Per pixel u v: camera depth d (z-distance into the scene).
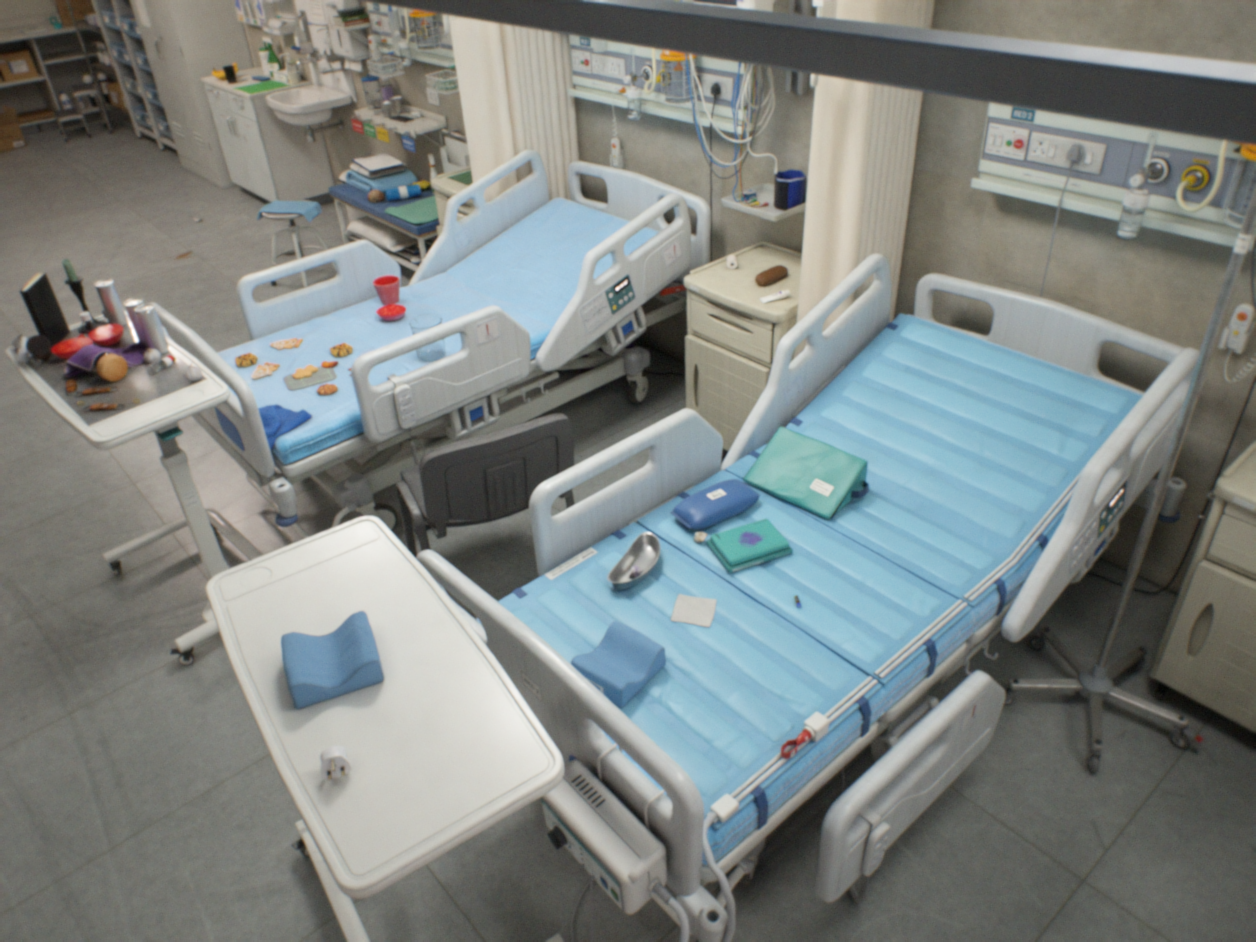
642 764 1.666
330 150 6.857
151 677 3.081
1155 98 0.369
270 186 6.796
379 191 5.610
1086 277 2.930
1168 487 2.817
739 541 2.467
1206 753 2.607
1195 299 2.710
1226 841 2.387
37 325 3.040
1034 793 2.534
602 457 2.521
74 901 2.432
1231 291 2.018
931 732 2.107
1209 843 2.385
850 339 3.083
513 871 2.431
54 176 8.113
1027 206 2.983
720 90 3.673
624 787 1.779
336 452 3.192
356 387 3.074
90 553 3.653
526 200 4.397
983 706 2.273
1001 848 2.406
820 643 2.215
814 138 2.976
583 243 4.058
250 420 2.908
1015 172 2.901
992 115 2.884
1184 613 2.559
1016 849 2.401
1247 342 2.642
